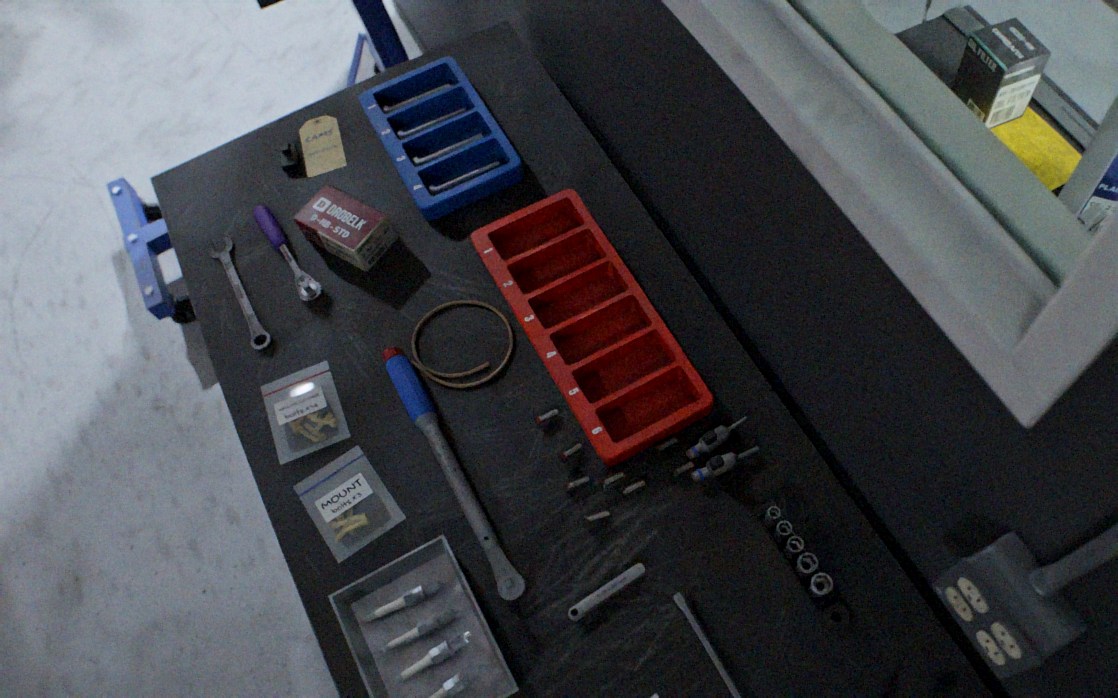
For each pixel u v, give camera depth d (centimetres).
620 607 88.2
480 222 109.4
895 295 65.9
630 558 90.4
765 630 87.0
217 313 104.2
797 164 69.8
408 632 85.7
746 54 67.2
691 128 87.0
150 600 179.8
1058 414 54.4
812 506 92.7
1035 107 114.6
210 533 186.2
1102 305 44.8
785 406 97.9
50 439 196.5
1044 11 255.1
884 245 62.5
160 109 242.0
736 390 98.8
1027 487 62.4
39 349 207.3
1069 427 54.0
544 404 98.3
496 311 103.1
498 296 104.6
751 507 92.7
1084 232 59.5
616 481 93.1
